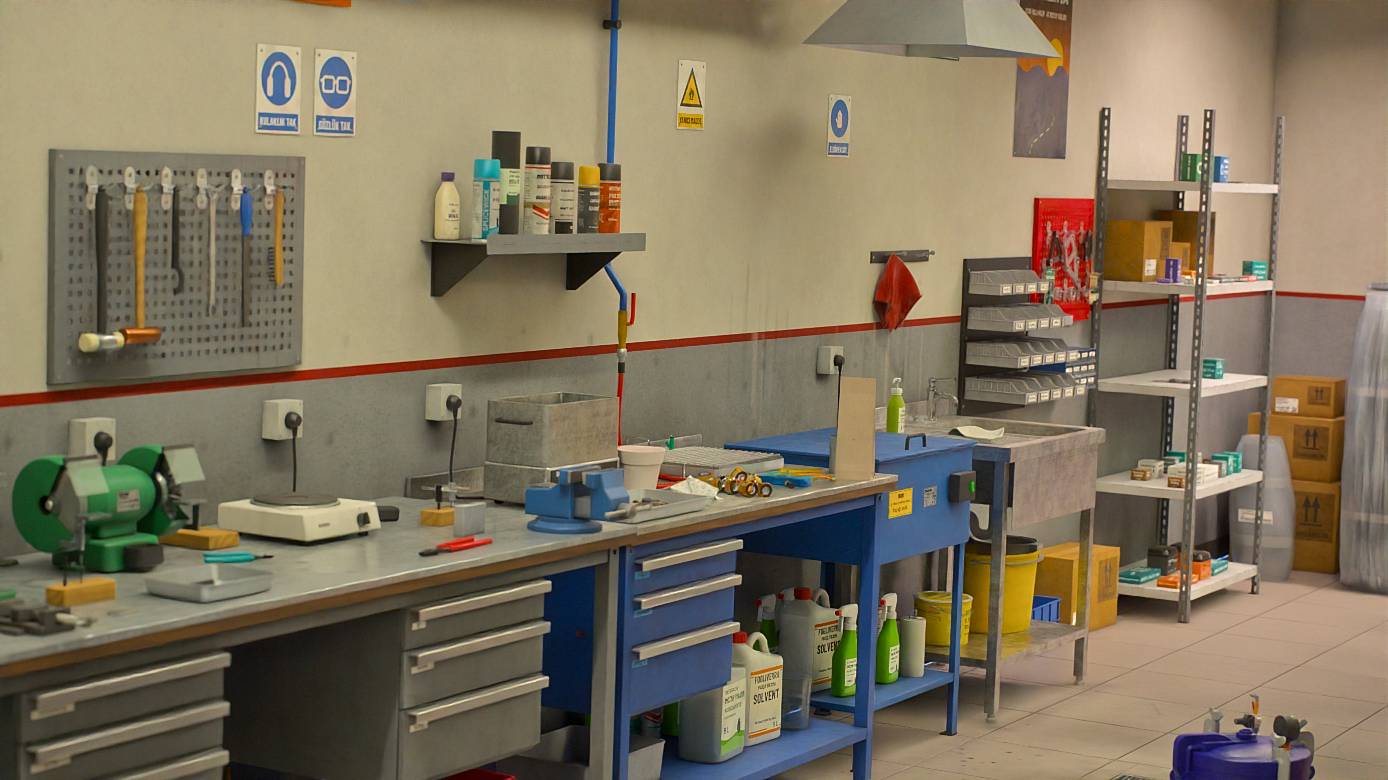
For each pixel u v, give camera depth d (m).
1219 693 8.450
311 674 5.140
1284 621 9.884
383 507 5.614
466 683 5.208
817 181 7.816
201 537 5.141
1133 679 8.638
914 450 7.304
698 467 6.732
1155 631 9.569
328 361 5.804
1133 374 10.336
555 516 5.561
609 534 5.590
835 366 7.918
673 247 7.097
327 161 5.746
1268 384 10.428
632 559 5.836
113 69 5.132
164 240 5.300
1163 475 10.217
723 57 7.258
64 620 4.197
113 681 4.262
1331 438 11.116
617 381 6.894
